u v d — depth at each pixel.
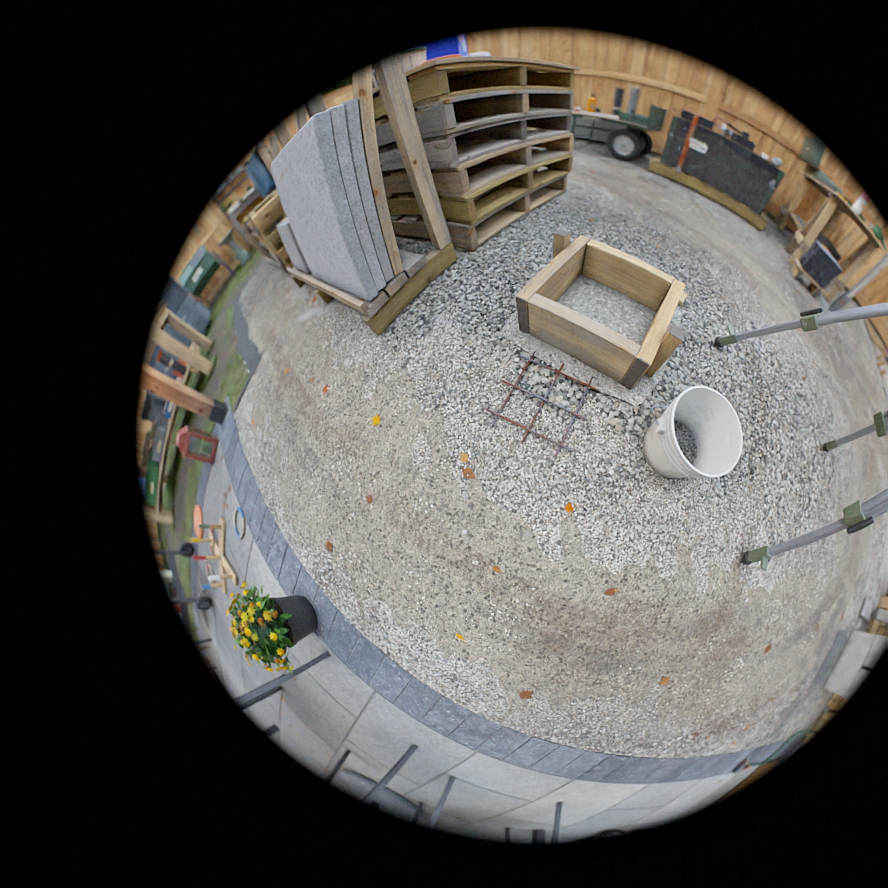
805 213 0.872
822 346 0.755
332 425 0.630
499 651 0.480
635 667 0.459
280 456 0.602
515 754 0.356
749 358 0.702
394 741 0.331
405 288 0.686
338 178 0.237
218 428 0.633
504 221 0.850
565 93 0.369
